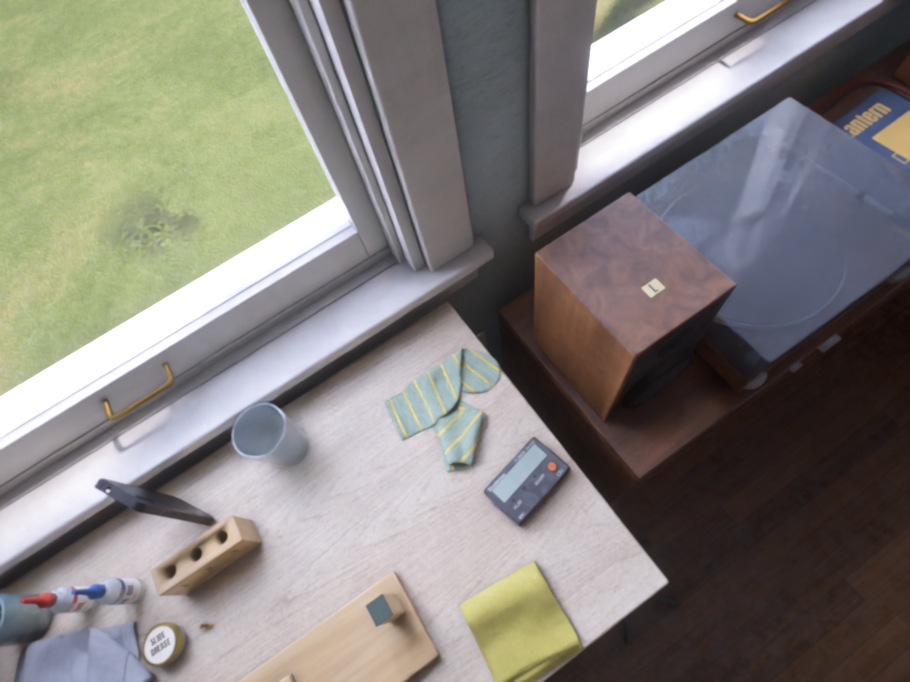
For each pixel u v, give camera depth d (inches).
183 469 36.05
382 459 31.50
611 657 49.91
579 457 44.49
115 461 31.26
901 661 46.73
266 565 29.80
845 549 51.00
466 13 21.90
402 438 31.80
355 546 29.55
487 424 31.52
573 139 31.62
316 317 33.65
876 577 49.67
